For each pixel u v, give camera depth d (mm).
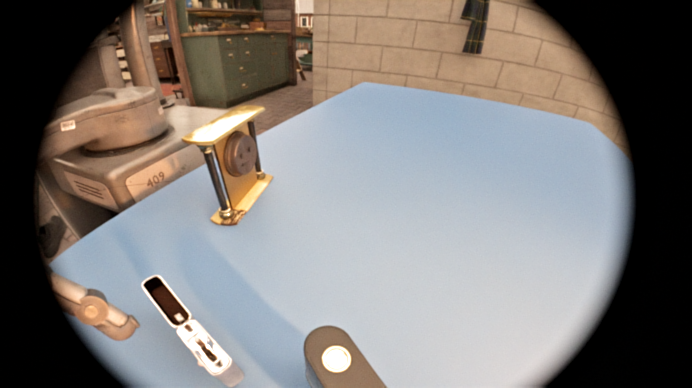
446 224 275
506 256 238
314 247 239
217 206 285
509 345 164
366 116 584
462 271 222
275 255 229
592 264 227
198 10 2371
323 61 1892
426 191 329
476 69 1606
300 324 177
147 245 230
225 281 203
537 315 183
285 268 218
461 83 1695
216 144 223
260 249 235
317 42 1815
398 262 228
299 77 4626
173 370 142
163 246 230
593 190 355
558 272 220
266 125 2395
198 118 447
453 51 1583
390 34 1637
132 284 193
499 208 304
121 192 298
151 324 167
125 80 4290
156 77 474
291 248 237
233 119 239
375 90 830
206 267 214
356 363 101
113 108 291
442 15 1466
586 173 404
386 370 152
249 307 186
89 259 209
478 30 1397
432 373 150
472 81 1662
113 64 392
